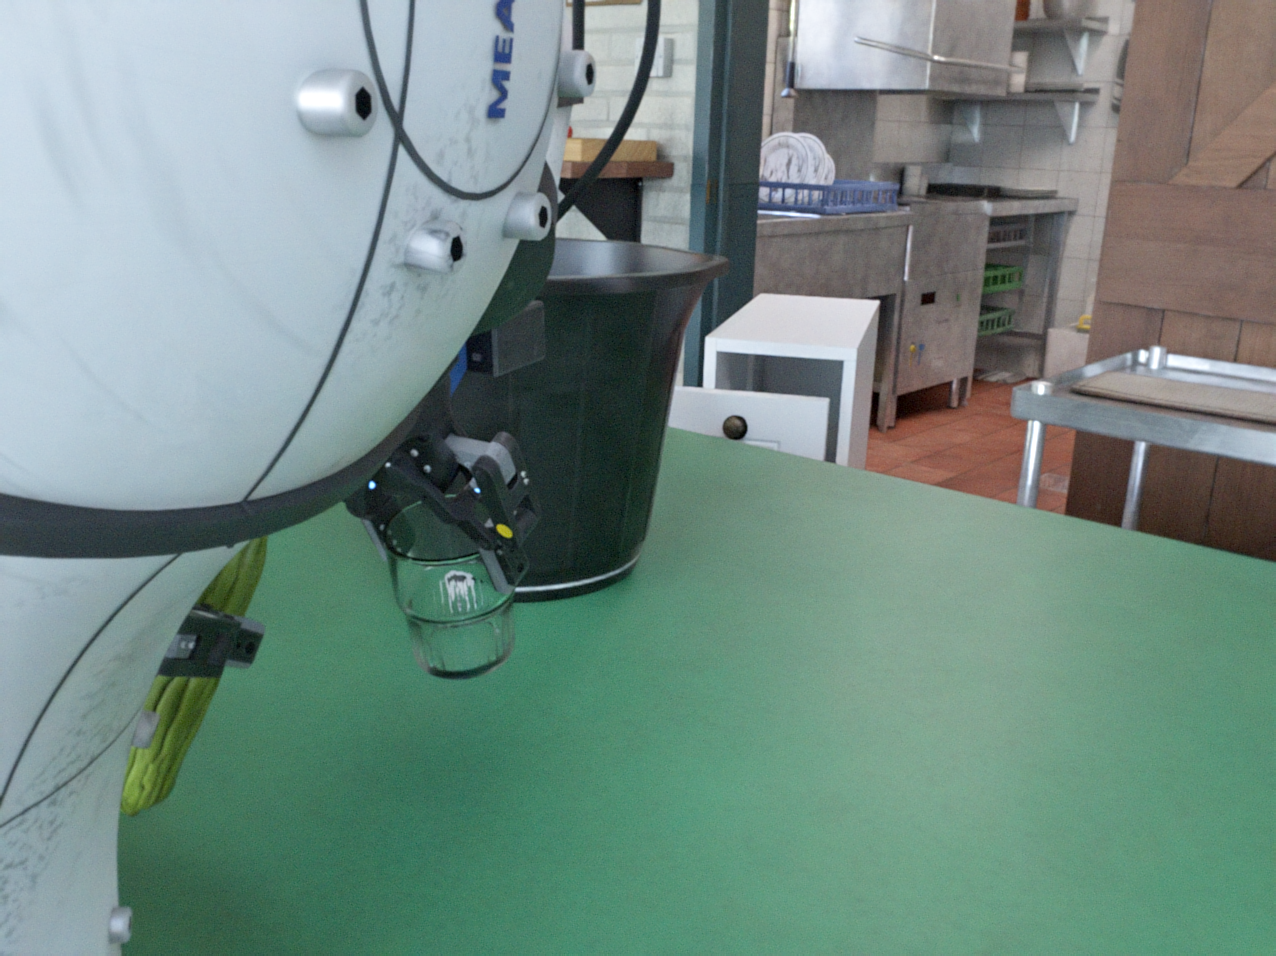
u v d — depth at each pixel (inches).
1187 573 42.49
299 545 42.50
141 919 22.54
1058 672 34.25
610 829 25.91
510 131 4.02
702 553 42.97
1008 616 38.16
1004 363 243.15
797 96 175.51
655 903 23.48
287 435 3.87
